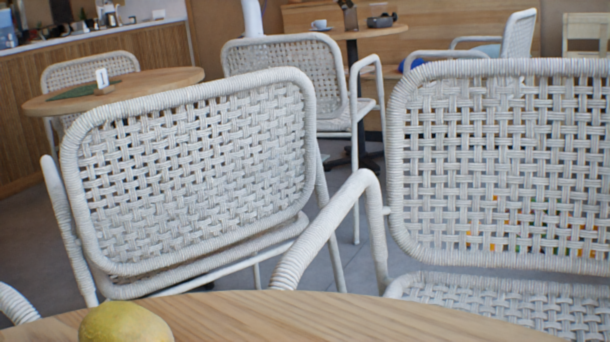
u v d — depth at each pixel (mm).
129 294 890
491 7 2828
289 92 933
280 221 1035
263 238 1035
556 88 702
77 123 725
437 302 769
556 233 736
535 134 2307
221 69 4208
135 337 219
